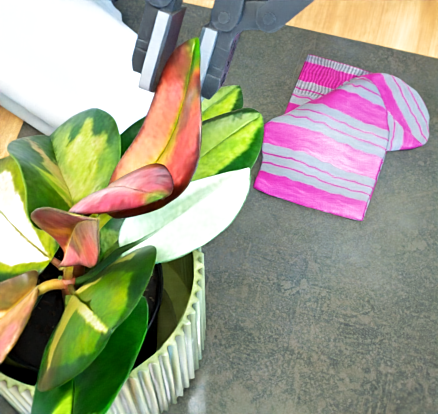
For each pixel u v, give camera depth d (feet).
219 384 1.944
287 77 2.272
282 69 2.282
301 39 2.321
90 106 1.868
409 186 2.147
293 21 2.348
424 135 2.195
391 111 2.215
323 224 2.104
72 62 1.871
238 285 2.039
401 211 2.119
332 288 2.038
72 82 1.842
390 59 2.297
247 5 1.240
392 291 2.036
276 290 2.035
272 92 2.253
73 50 1.882
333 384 1.946
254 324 2.001
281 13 1.217
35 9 1.804
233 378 1.950
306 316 2.010
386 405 1.928
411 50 2.313
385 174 2.160
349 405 1.928
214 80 1.292
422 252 2.076
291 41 2.318
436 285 2.043
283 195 2.111
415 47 2.317
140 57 1.305
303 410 1.922
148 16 1.279
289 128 2.157
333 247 2.080
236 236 2.089
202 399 1.930
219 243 2.082
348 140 2.142
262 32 2.329
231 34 1.261
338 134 2.145
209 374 1.953
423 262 2.066
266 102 2.241
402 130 2.168
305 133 2.142
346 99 2.170
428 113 2.227
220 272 2.052
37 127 1.935
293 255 2.071
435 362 1.968
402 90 2.243
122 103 1.974
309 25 2.343
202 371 1.956
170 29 1.274
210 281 2.042
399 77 2.275
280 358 1.969
